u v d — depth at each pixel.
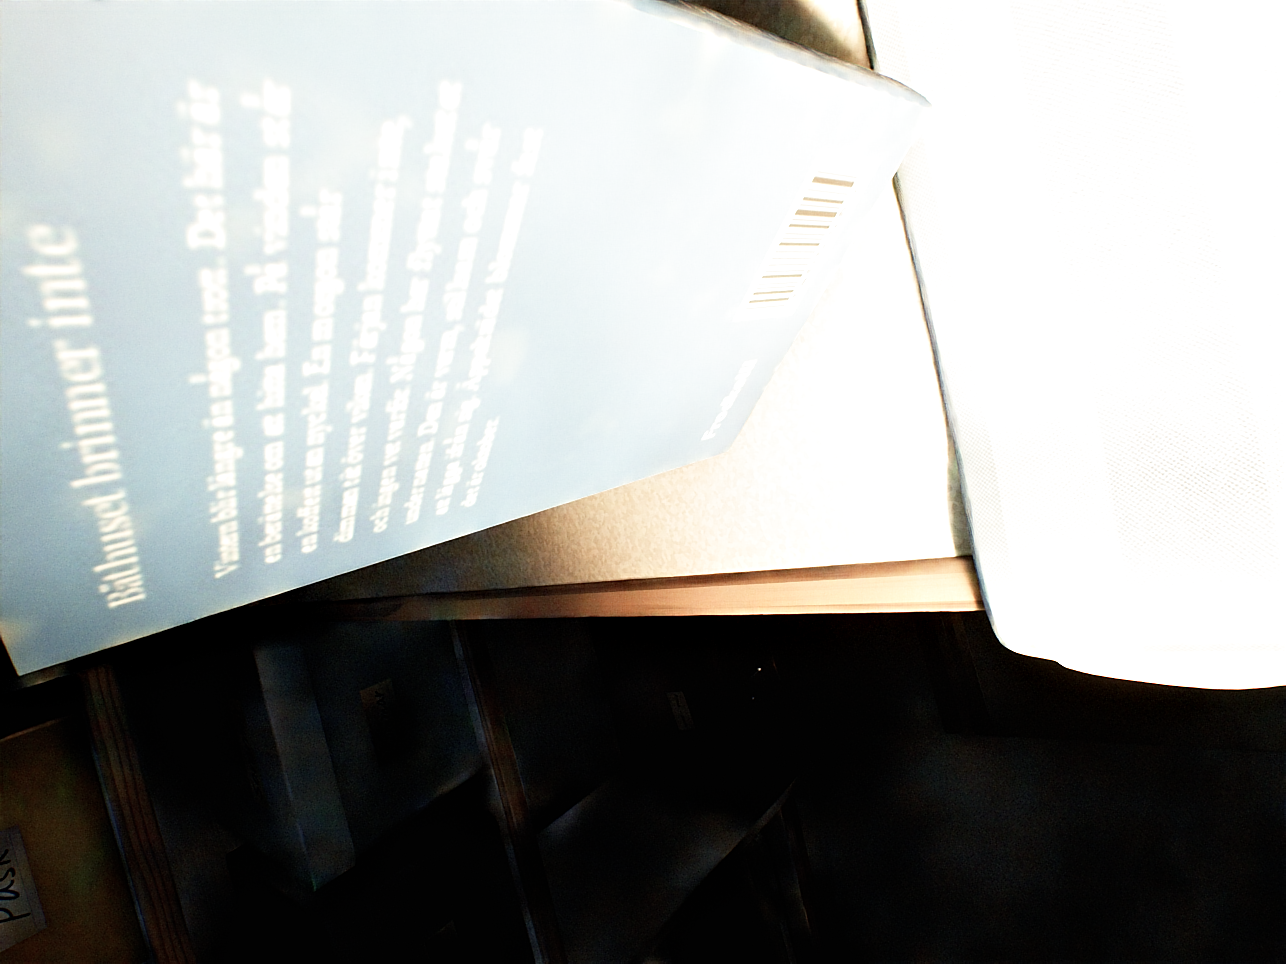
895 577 0.192
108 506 0.093
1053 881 1.031
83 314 0.074
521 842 0.787
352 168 0.081
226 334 0.086
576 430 0.154
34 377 0.075
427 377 0.113
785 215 0.145
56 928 0.524
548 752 1.325
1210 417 0.137
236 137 0.071
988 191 0.156
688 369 0.166
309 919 0.676
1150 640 0.150
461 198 0.093
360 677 0.706
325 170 0.079
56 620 0.101
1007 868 1.074
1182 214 0.134
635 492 0.253
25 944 0.510
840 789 1.255
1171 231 0.136
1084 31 0.139
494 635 1.275
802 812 1.273
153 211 0.071
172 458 0.094
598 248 0.117
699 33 0.099
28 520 0.087
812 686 1.252
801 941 1.233
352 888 0.696
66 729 0.546
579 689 1.406
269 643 0.647
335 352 0.098
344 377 0.102
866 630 1.158
